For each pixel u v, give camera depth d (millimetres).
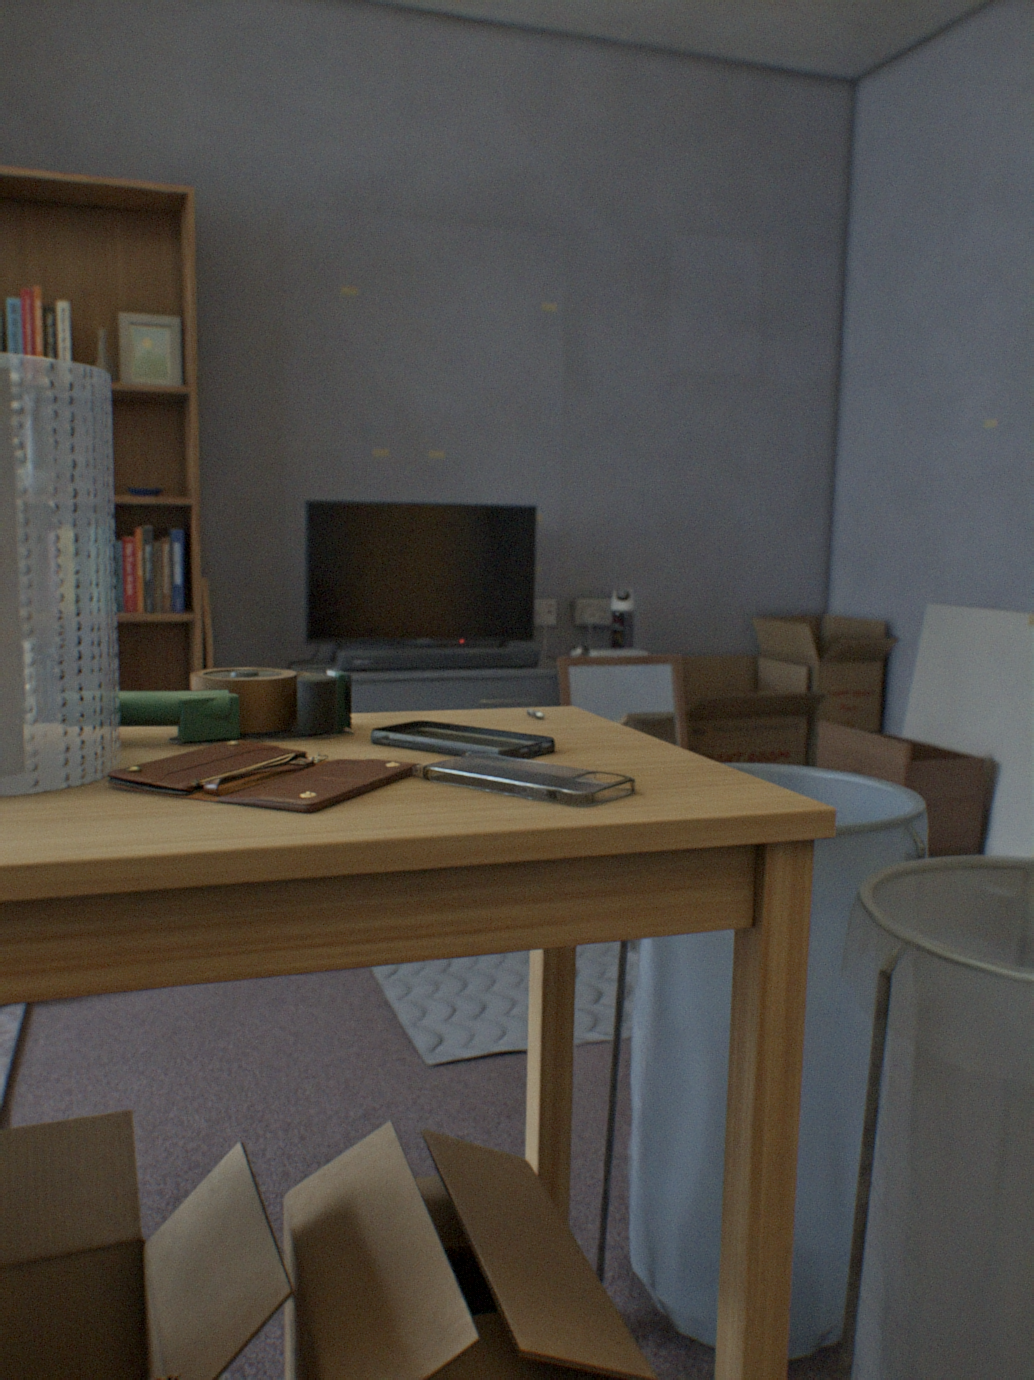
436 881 775
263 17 3467
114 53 3354
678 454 4071
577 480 3966
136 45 3369
